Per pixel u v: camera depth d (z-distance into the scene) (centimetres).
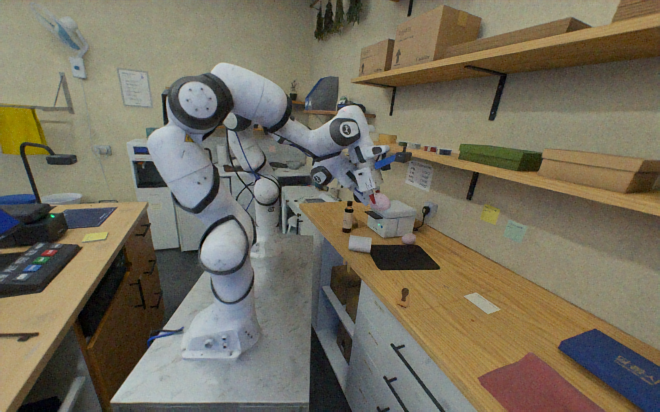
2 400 49.8
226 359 71.1
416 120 151.0
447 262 120.3
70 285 81.5
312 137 82.5
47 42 212.8
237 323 71.6
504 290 102.7
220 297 68.6
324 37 260.9
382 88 178.8
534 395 61.6
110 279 95.8
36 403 73.2
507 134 104.8
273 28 272.3
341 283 145.2
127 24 227.7
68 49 218.9
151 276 156.1
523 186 100.6
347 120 76.0
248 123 96.1
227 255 56.5
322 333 172.1
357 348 118.5
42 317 69.0
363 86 200.7
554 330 83.7
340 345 159.9
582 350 68.8
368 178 81.2
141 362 68.6
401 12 156.3
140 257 138.0
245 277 67.5
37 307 72.0
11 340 61.9
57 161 114.1
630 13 54.7
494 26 106.5
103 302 87.7
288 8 271.4
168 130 54.2
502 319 86.5
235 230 61.8
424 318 83.8
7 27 201.8
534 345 76.9
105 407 92.3
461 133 124.2
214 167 61.4
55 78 221.8
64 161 115.1
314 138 81.5
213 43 256.6
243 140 104.9
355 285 145.0
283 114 66.8
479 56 85.3
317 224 151.1
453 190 130.6
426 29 107.6
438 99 135.4
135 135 257.7
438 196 139.8
